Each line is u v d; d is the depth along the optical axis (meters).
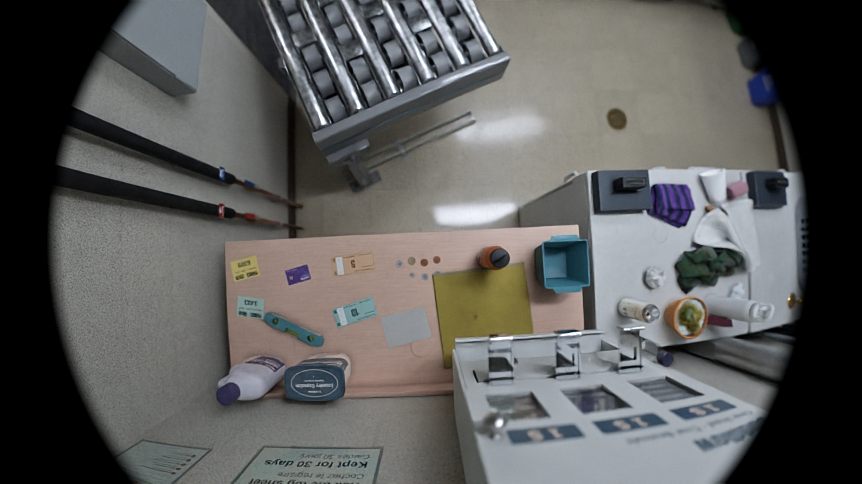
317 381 0.991
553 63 2.124
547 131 2.104
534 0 2.144
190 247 1.102
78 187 0.615
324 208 2.083
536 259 1.152
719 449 0.344
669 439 0.396
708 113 2.113
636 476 0.335
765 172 1.115
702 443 0.368
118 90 0.774
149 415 0.837
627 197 1.110
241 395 0.942
